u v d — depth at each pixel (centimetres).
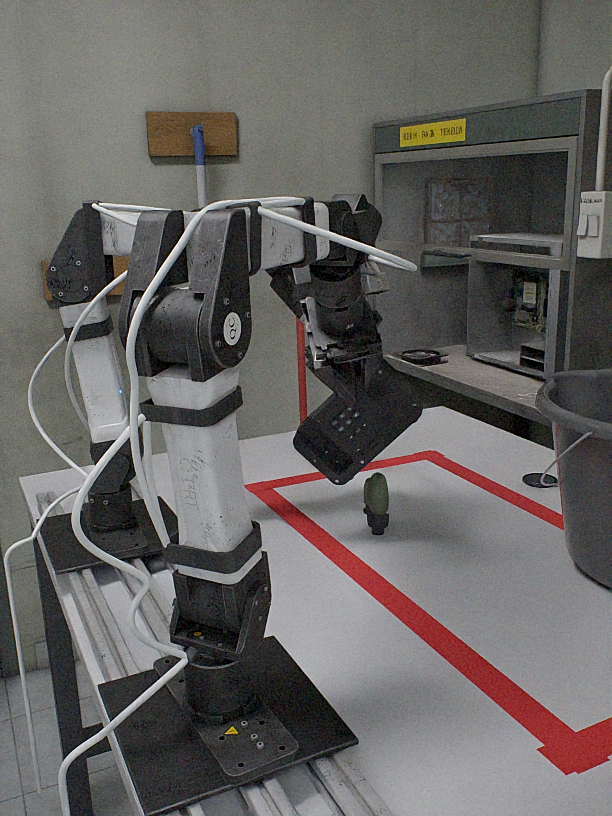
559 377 116.2
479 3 236.0
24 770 187.7
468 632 94.7
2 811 175.5
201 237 61.8
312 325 96.5
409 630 95.5
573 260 163.8
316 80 220.6
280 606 101.8
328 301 89.5
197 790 66.1
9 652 222.3
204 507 68.0
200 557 70.0
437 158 202.6
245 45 210.1
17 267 199.5
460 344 258.7
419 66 232.7
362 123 229.4
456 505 131.8
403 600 102.3
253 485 143.1
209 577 70.8
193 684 72.7
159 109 204.8
